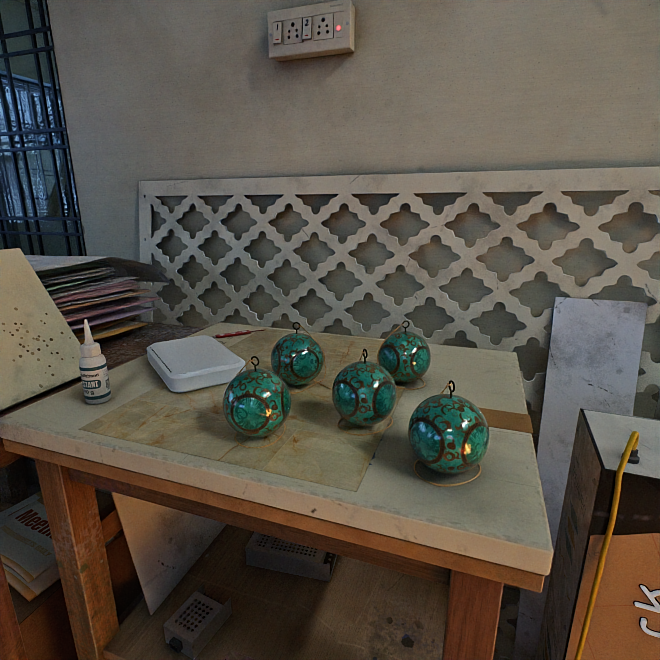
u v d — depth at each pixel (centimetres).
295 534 45.3
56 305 77.5
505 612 94.6
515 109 83.5
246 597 73.0
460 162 89.2
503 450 45.6
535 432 98.6
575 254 86.5
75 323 82.0
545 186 81.9
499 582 37.4
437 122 88.7
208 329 90.4
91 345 54.7
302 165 100.7
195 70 103.5
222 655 63.6
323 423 51.2
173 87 106.6
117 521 66.1
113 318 85.5
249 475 41.4
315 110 96.4
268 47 92.6
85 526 59.3
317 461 43.6
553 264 83.0
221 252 114.3
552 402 84.3
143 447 46.2
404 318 94.8
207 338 74.7
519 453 45.0
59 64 116.1
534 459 44.0
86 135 119.2
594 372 81.5
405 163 92.9
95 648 63.2
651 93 76.0
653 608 51.0
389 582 75.8
